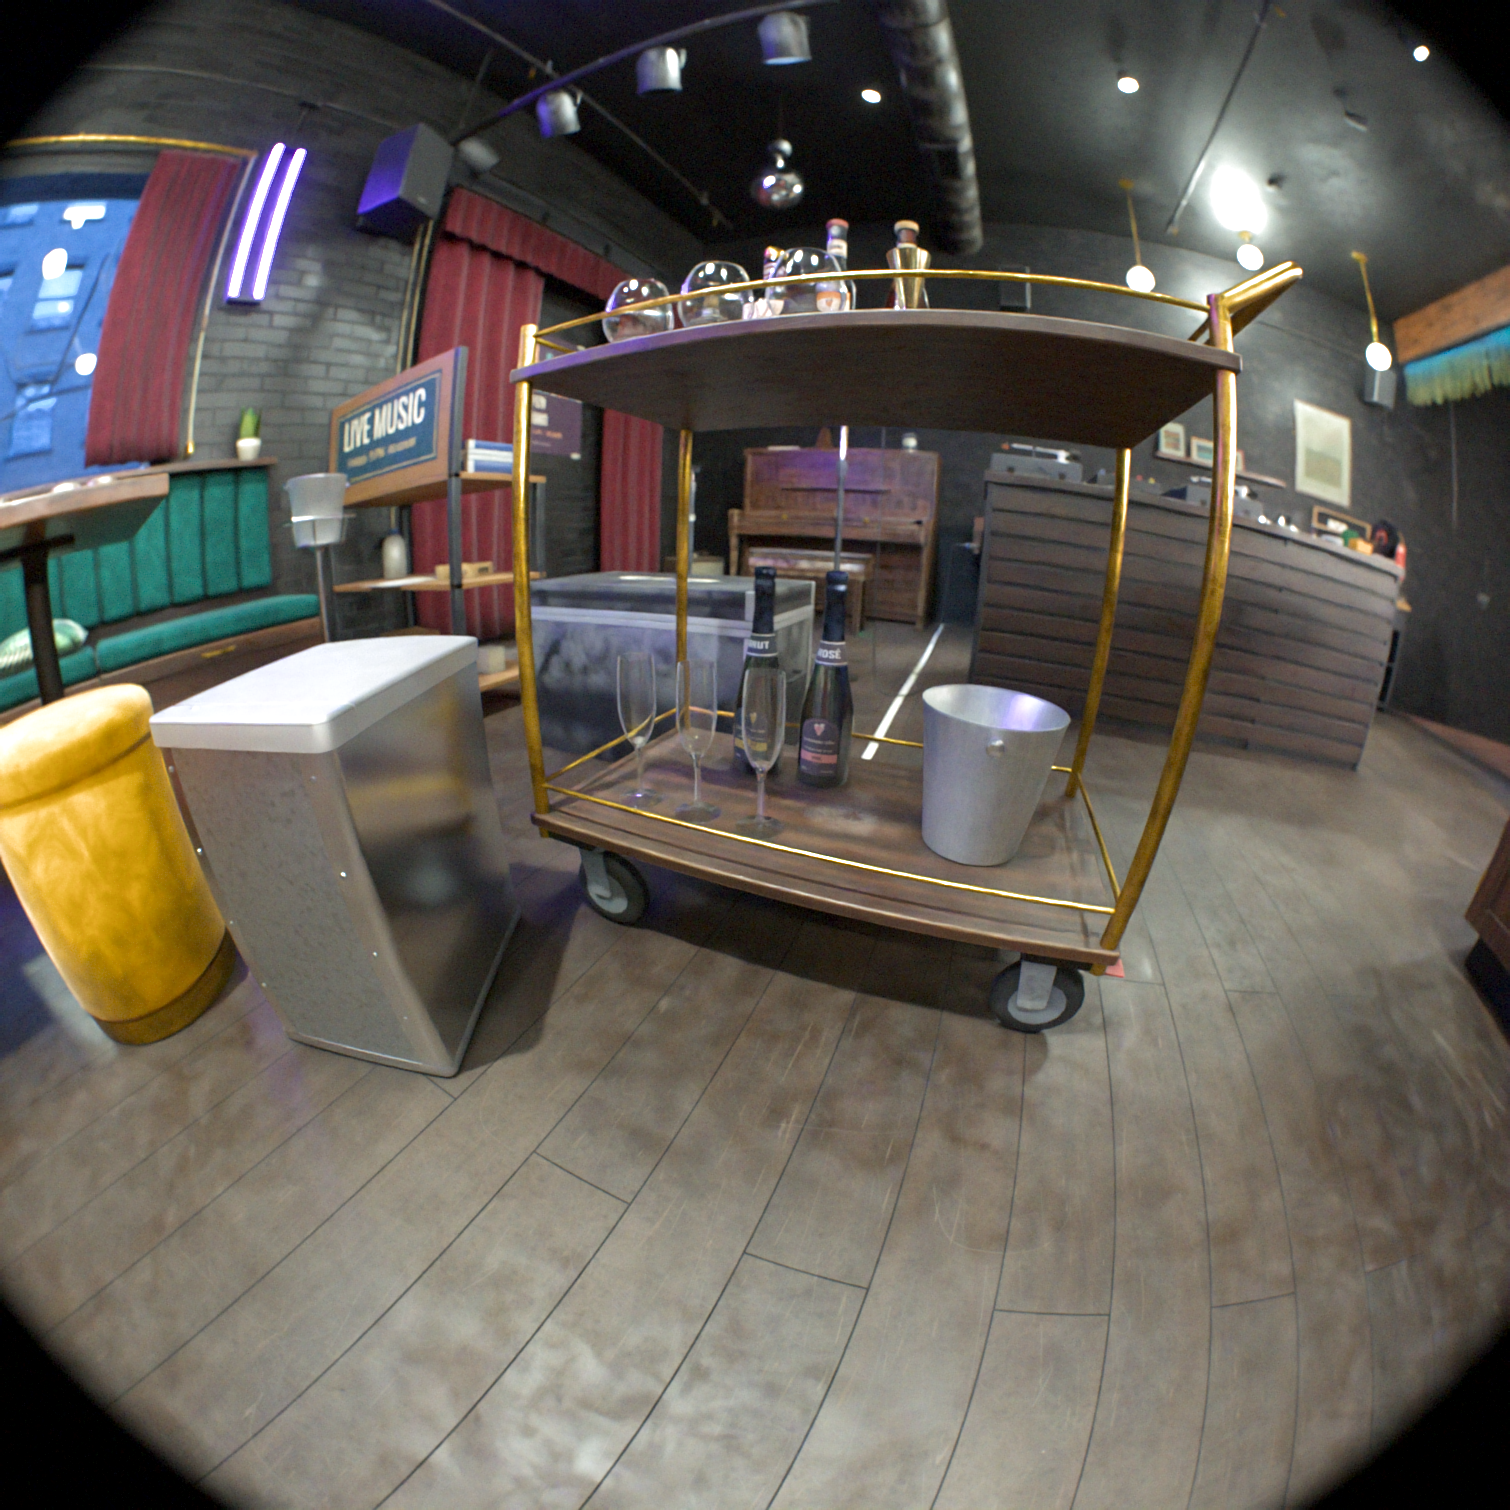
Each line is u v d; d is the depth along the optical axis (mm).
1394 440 2090
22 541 253
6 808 189
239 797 348
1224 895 832
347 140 958
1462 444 1641
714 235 3643
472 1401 145
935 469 3562
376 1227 281
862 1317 273
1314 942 646
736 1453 143
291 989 428
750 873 639
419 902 480
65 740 266
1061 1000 558
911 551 3845
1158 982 648
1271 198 1316
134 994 326
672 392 647
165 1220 147
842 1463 132
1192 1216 293
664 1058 566
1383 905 682
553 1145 432
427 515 2189
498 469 1515
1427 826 962
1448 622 2248
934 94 1388
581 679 1346
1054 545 1770
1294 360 2346
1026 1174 401
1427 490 2045
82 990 264
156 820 413
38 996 249
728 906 862
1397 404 1945
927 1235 351
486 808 683
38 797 229
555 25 963
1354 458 2370
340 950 412
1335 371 2180
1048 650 1882
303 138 769
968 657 2943
